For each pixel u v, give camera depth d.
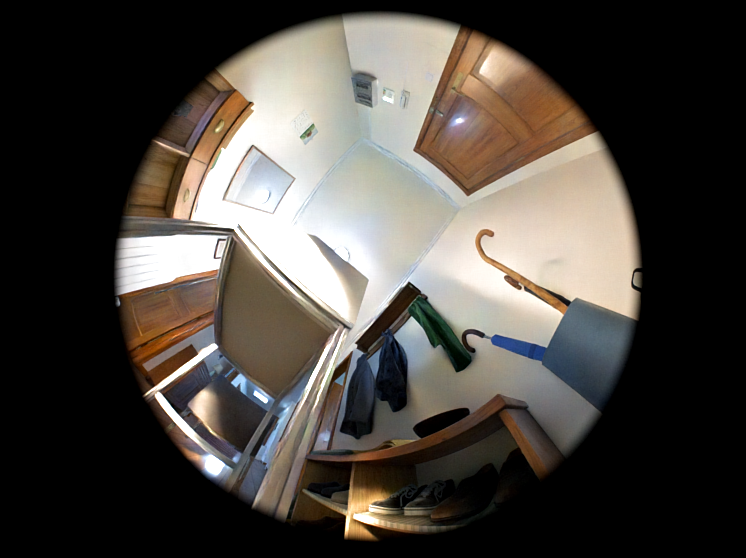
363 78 0.494
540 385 0.157
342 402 1.076
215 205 0.603
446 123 0.739
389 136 1.358
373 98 0.736
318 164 1.483
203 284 1.218
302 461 0.069
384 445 0.222
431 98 0.544
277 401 0.605
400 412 0.544
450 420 0.183
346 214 2.009
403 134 1.199
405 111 0.826
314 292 0.494
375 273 2.206
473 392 0.351
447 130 0.812
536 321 0.296
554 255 0.306
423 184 1.892
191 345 0.672
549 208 0.369
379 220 2.032
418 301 1.168
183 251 0.453
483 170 0.968
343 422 0.579
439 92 0.445
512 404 0.109
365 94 0.708
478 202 1.376
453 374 0.500
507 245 0.646
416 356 0.825
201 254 0.671
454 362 0.496
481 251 0.419
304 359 0.532
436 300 1.082
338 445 0.563
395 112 0.893
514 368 0.278
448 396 0.428
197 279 1.141
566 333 0.103
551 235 0.340
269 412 0.487
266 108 0.369
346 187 1.912
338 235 2.079
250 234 0.422
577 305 0.100
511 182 0.801
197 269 0.672
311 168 1.438
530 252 0.453
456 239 1.422
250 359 0.565
